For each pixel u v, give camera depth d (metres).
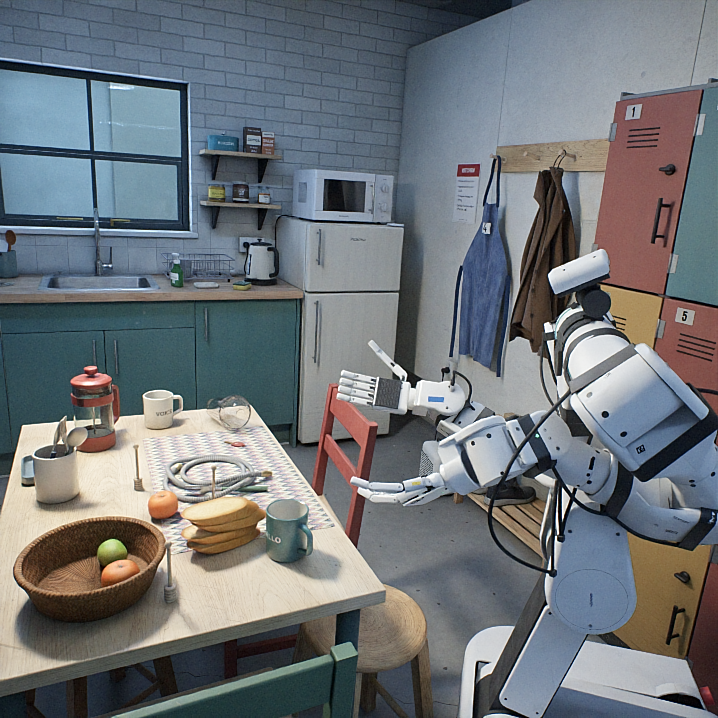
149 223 3.462
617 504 0.993
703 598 1.666
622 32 2.232
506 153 2.851
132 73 3.134
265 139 3.380
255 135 3.345
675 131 1.665
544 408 2.736
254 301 3.120
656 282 1.748
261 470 1.503
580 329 1.023
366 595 1.064
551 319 2.514
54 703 1.682
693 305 1.644
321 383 3.347
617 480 0.974
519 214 2.820
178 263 3.038
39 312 2.727
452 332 3.234
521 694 1.238
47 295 2.687
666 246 1.711
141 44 3.116
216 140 3.231
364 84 3.642
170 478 1.399
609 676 1.394
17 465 1.455
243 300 3.095
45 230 3.138
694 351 1.649
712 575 1.637
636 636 1.886
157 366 3.006
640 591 1.862
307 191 3.250
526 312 2.535
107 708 1.676
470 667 1.397
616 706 1.325
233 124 3.400
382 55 3.641
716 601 1.631
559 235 2.442
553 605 1.115
